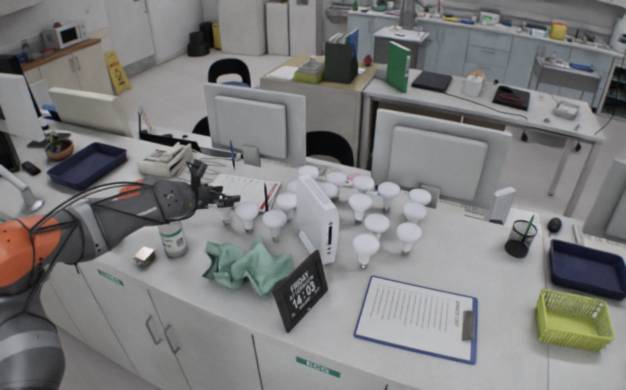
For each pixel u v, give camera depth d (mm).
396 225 1340
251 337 1074
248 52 6748
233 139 1742
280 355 1064
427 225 1337
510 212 1788
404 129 1384
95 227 827
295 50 6570
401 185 1513
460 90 2841
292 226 1342
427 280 1132
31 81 3932
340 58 2808
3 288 662
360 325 1004
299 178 1186
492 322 997
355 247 1109
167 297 1115
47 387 595
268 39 6657
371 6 5752
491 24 5039
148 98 5217
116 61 5309
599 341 860
